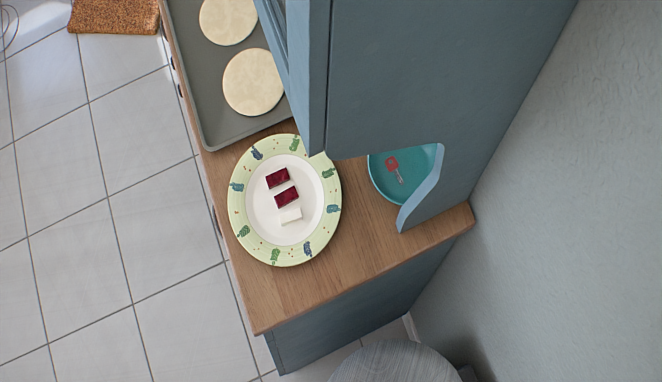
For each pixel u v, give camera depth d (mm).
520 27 573
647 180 564
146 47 2109
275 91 1105
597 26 573
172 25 1122
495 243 1015
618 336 696
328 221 1023
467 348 1334
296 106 588
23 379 1730
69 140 1988
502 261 1007
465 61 583
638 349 655
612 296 690
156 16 2120
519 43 604
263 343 1812
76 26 2098
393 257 1027
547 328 901
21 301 1807
